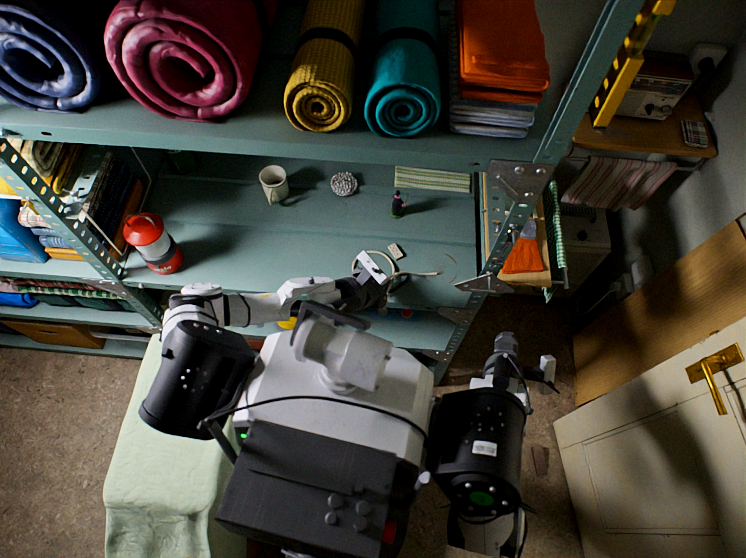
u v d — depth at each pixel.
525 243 1.271
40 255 1.307
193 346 0.650
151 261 1.251
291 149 0.794
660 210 1.652
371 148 0.779
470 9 0.746
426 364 1.974
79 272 1.321
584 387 1.928
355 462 0.594
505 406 0.655
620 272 1.901
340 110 0.750
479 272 2.093
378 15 0.804
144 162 1.508
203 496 1.133
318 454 0.597
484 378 1.058
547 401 1.986
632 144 1.377
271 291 1.307
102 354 1.992
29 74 0.750
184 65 0.765
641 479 1.354
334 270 1.342
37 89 0.765
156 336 1.324
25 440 1.863
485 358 2.067
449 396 0.705
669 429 1.220
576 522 1.775
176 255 1.295
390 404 0.642
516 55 0.695
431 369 1.982
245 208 1.434
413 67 0.706
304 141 0.782
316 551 0.571
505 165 0.782
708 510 1.093
